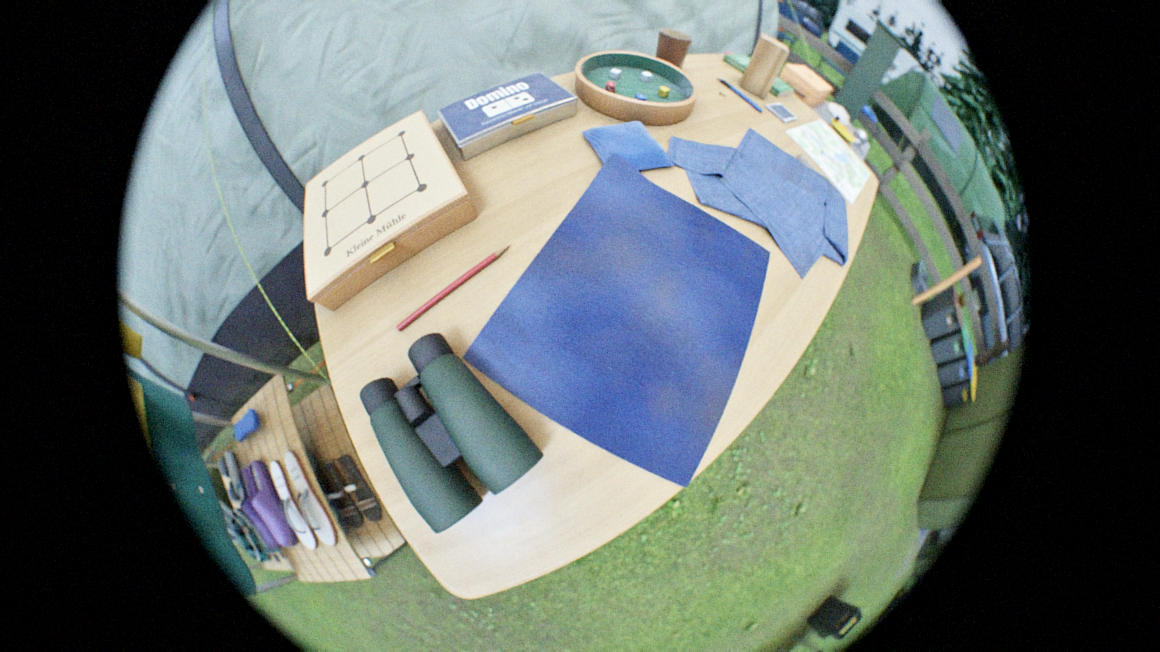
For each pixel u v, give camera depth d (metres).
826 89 0.635
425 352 0.201
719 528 0.661
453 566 0.154
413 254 0.279
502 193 0.318
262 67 0.206
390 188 0.264
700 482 0.747
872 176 0.429
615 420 0.223
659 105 0.348
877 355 0.912
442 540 0.166
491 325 0.253
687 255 0.291
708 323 0.260
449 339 0.247
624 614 0.506
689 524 0.679
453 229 0.291
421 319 0.253
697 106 0.424
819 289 0.283
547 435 0.217
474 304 0.262
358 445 0.195
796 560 0.520
